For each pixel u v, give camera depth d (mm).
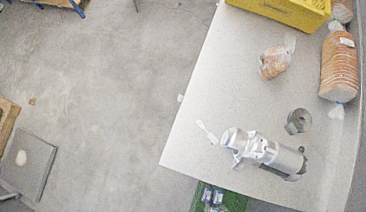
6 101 1354
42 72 1558
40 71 1560
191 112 582
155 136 1432
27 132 1346
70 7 1541
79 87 1522
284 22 649
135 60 1579
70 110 1475
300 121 575
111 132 1436
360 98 517
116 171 1367
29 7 1758
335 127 571
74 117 1461
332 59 552
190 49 1605
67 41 1631
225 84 603
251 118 578
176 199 1324
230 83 604
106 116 1465
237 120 576
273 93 597
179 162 547
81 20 1687
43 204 1288
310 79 611
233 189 528
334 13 602
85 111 1474
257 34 650
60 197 1308
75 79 1539
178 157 550
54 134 1426
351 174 459
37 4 1642
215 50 632
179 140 562
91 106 1484
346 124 555
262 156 406
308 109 585
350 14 572
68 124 1447
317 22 575
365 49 554
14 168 1272
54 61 1583
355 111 527
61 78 1542
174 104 1490
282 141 561
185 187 1345
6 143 1398
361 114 500
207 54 628
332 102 592
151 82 1533
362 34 581
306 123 548
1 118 1317
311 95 597
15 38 1659
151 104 1490
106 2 1736
